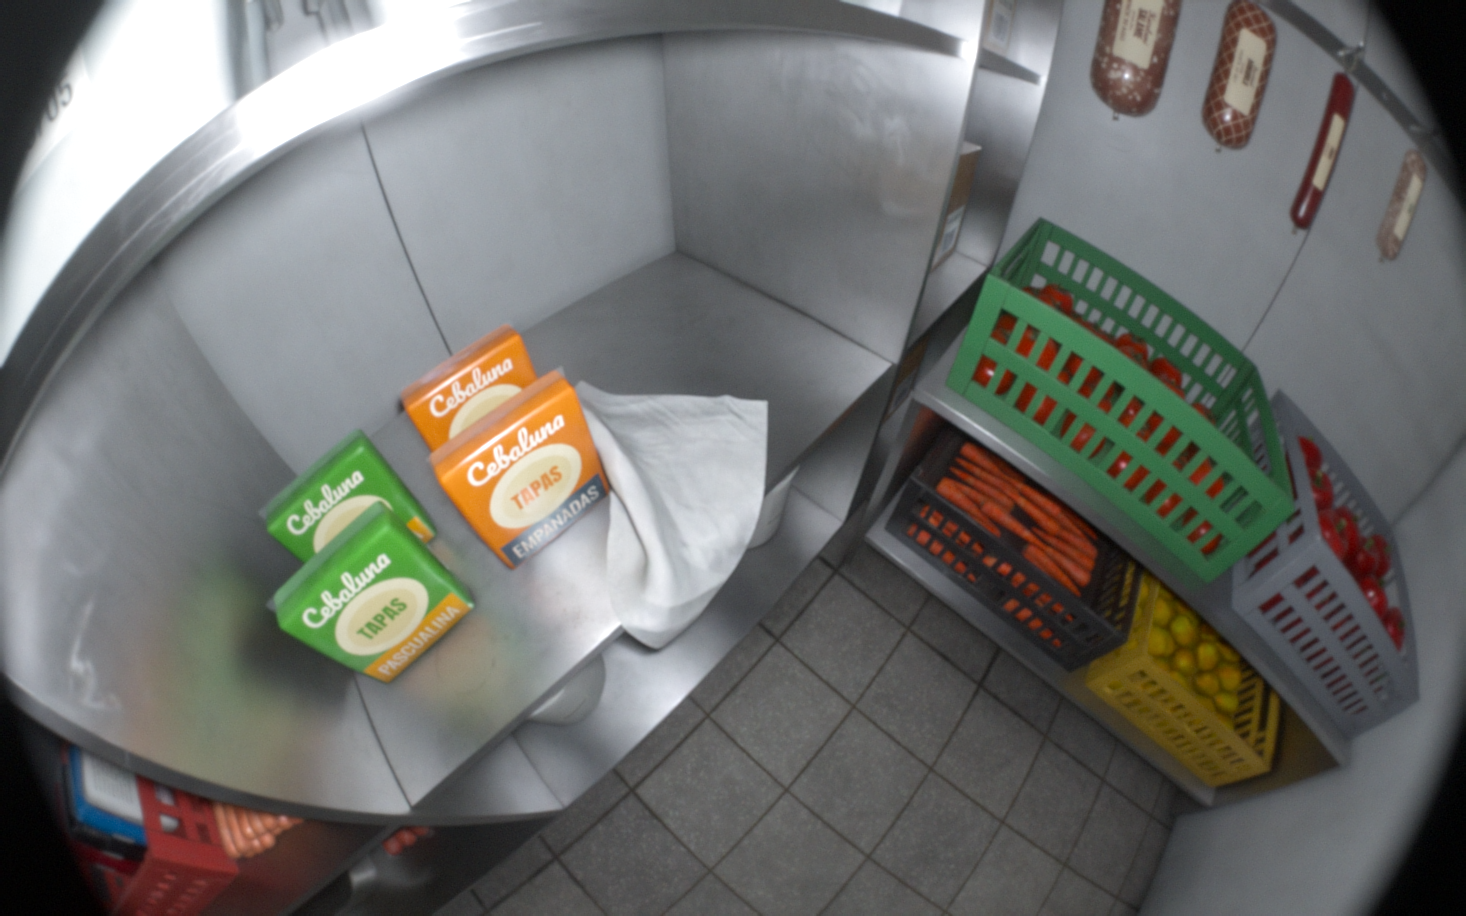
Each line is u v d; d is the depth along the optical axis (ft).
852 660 2.675
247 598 0.635
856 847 1.952
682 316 2.013
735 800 2.149
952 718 2.396
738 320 1.994
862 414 2.140
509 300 1.887
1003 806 1.997
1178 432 1.356
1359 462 0.864
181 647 0.332
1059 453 1.567
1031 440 1.646
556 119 1.529
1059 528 2.575
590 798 2.109
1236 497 1.191
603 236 2.096
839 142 1.385
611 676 2.186
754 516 1.400
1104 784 1.935
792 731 2.405
